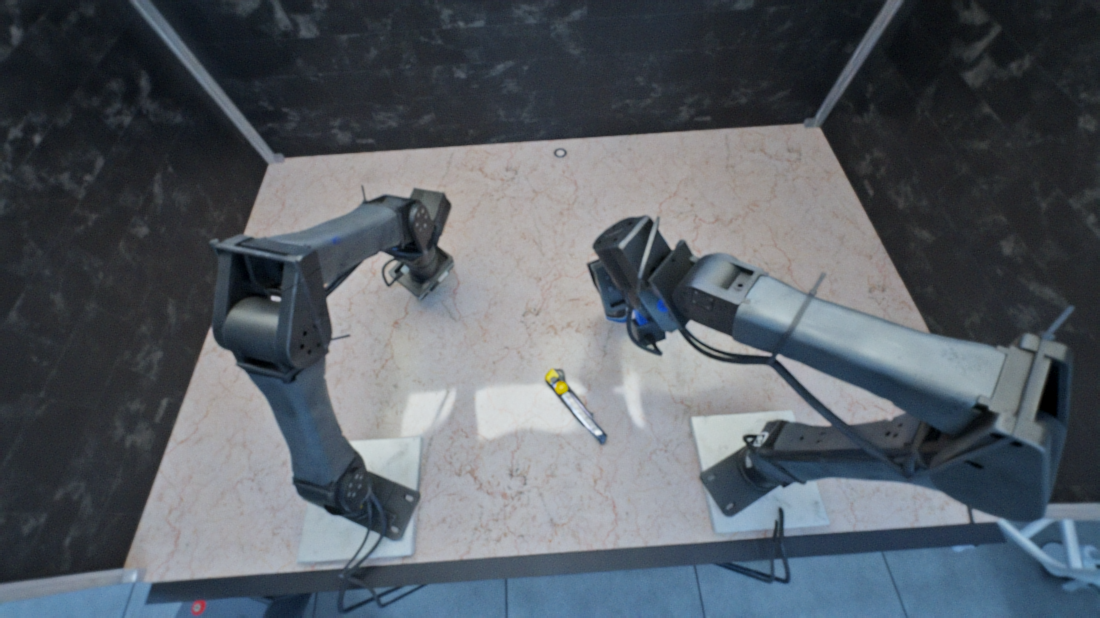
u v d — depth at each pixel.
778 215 0.919
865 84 0.890
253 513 0.666
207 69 0.835
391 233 0.538
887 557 1.252
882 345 0.309
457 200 0.965
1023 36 0.598
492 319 0.817
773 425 0.565
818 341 0.328
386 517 0.613
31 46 0.563
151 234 0.716
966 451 0.282
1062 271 0.571
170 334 0.739
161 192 0.740
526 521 0.650
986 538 0.625
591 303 0.828
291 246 0.396
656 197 0.953
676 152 1.018
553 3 0.768
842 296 0.820
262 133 0.977
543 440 0.706
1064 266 0.568
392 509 0.638
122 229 0.667
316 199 0.978
